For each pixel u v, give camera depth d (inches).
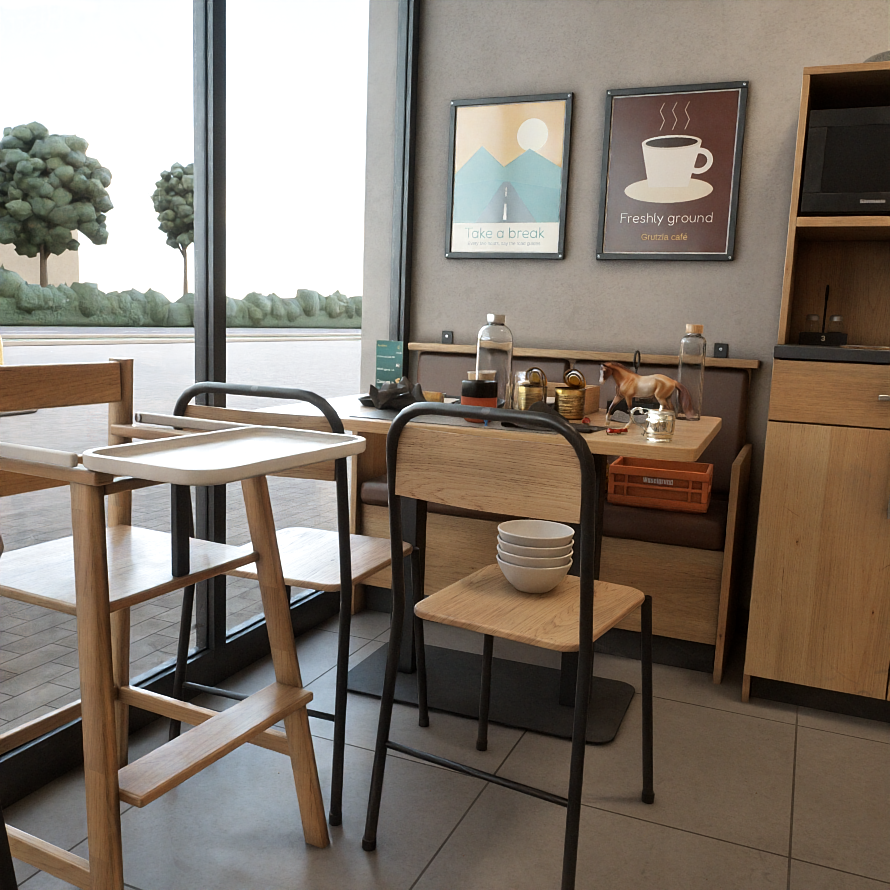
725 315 107.02
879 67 83.73
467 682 91.44
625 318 111.87
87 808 46.84
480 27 114.65
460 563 106.23
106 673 46.56
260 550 59.55
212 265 82.89
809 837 66.56
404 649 92.76
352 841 63.86
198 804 67.86
